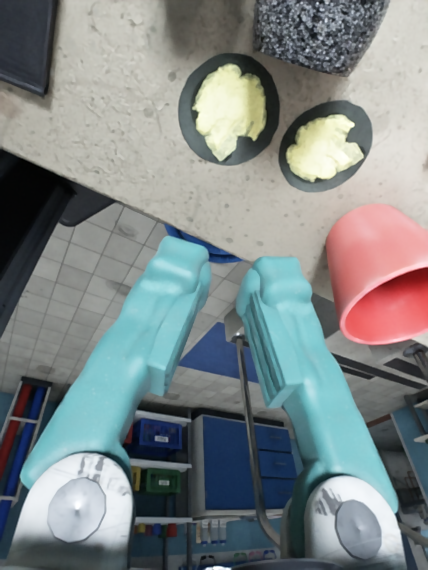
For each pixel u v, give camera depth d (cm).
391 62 19.0
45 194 78.4
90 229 128.9
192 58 18.5
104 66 18.5
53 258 139.5
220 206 26.7
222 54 18.4
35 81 18.0
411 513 416.3
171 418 263.7
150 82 19.4
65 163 23.0
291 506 6.3
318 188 25.8
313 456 6.6
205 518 223.8
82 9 16.3
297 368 7.3
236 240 29.7
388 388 279.2
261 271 8.9
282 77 19.5
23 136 21.3
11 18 15.5
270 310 8.4
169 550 237.0
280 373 7.3
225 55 18.4
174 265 8.1
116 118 20.9
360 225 25.3
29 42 16.4
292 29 13.1
